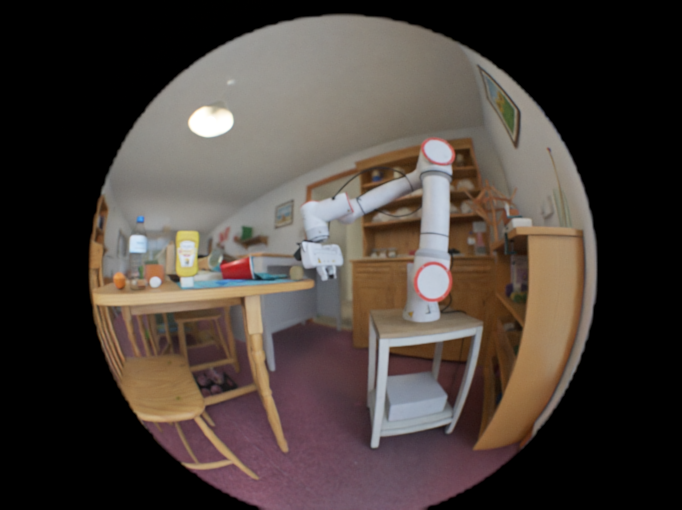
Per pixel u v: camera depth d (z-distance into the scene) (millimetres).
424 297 516
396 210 1943
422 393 643
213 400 647
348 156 2331
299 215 2903
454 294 1266
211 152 1721
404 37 392
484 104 843
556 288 285
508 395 348
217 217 4629
